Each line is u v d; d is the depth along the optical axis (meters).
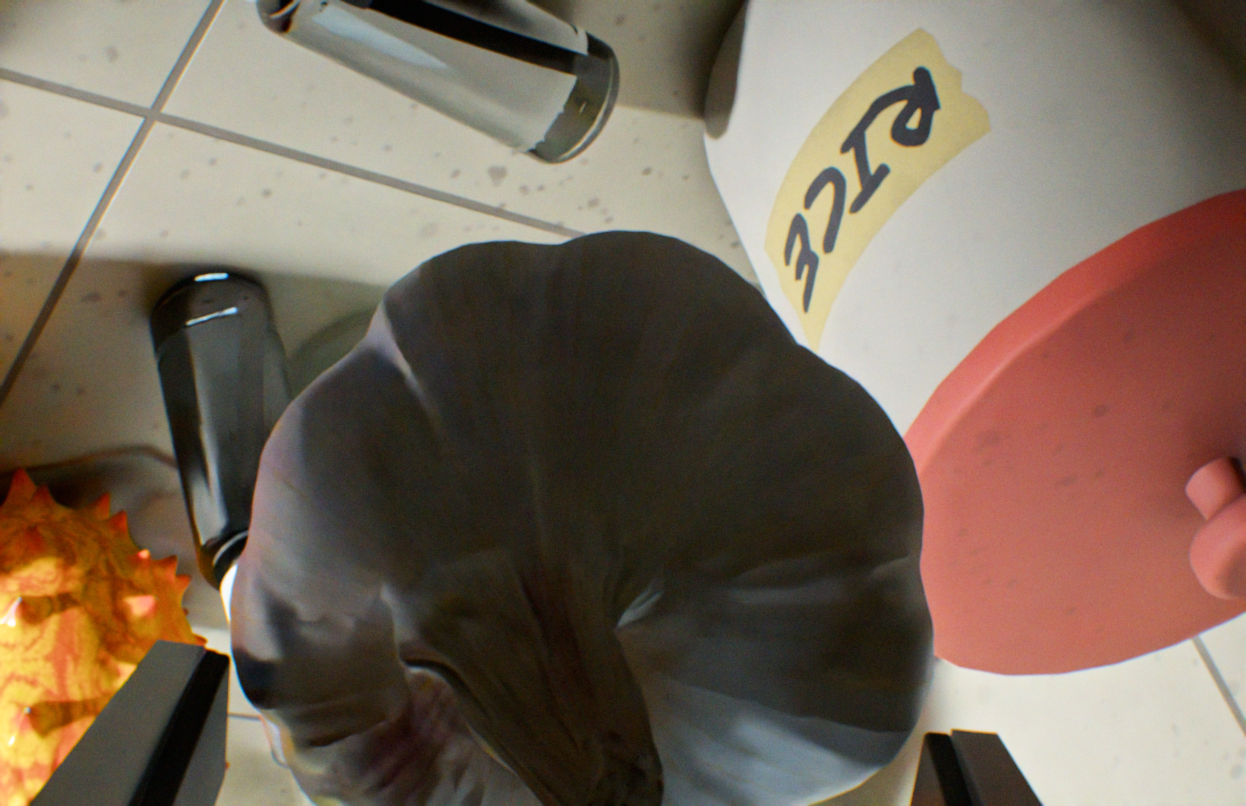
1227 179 0.356
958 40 0.397
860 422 0.134
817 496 0.128
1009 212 0.370
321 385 0.139
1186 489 0.397
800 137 0.420
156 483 0.510
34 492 0.487
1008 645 0.422
